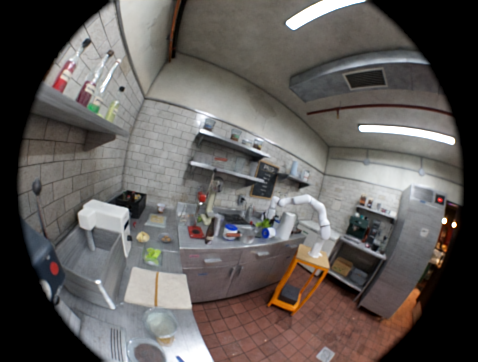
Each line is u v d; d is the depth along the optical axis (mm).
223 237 993
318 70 712
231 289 997
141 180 1021
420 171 589
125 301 192
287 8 227
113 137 375
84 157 303
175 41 583
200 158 1076
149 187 1074
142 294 264
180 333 183
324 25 258
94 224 278
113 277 206
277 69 987
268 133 1627
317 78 750
